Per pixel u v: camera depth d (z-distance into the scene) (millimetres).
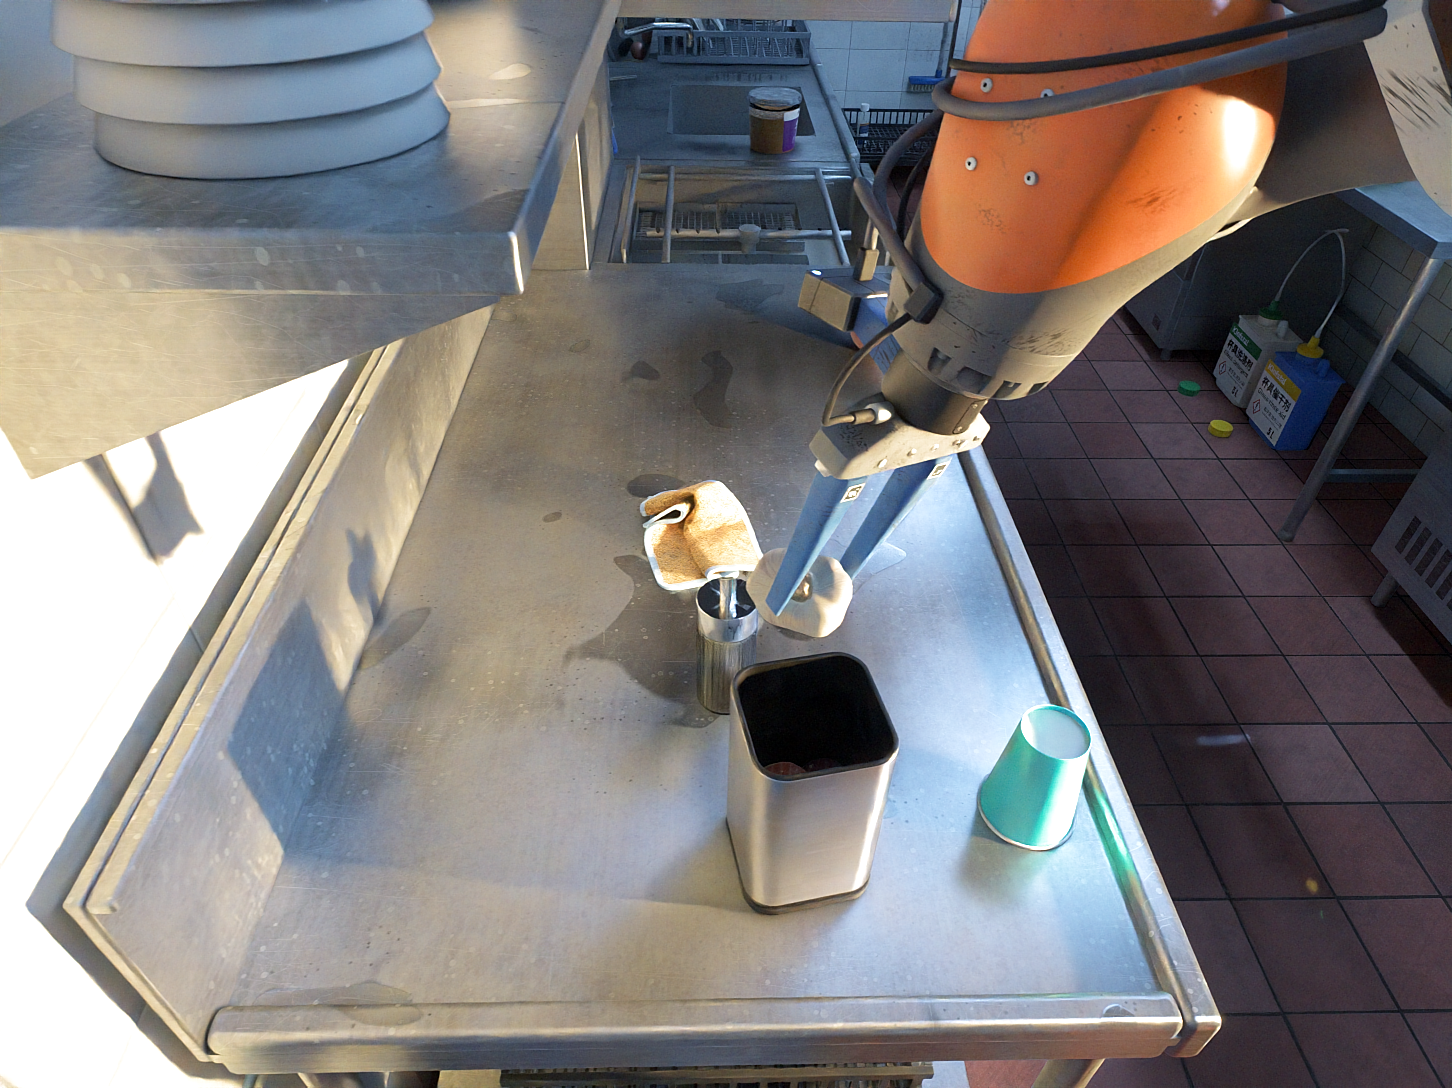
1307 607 2338
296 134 432
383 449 1057
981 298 409
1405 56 279
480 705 939
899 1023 690
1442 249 1971
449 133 491
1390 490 2737
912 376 477
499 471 1251
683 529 1156
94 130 453
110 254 389
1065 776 774
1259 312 2988
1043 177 361
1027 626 1035
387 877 792
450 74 585
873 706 719
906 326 446
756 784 668
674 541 1138
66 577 577
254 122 417
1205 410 3065
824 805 680
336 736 906
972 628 1038
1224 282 3098
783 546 1141
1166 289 3202
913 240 435
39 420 486
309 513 825
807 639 1020
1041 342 420
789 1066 1235
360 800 850
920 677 980
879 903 782
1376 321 3087
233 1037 673
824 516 527
